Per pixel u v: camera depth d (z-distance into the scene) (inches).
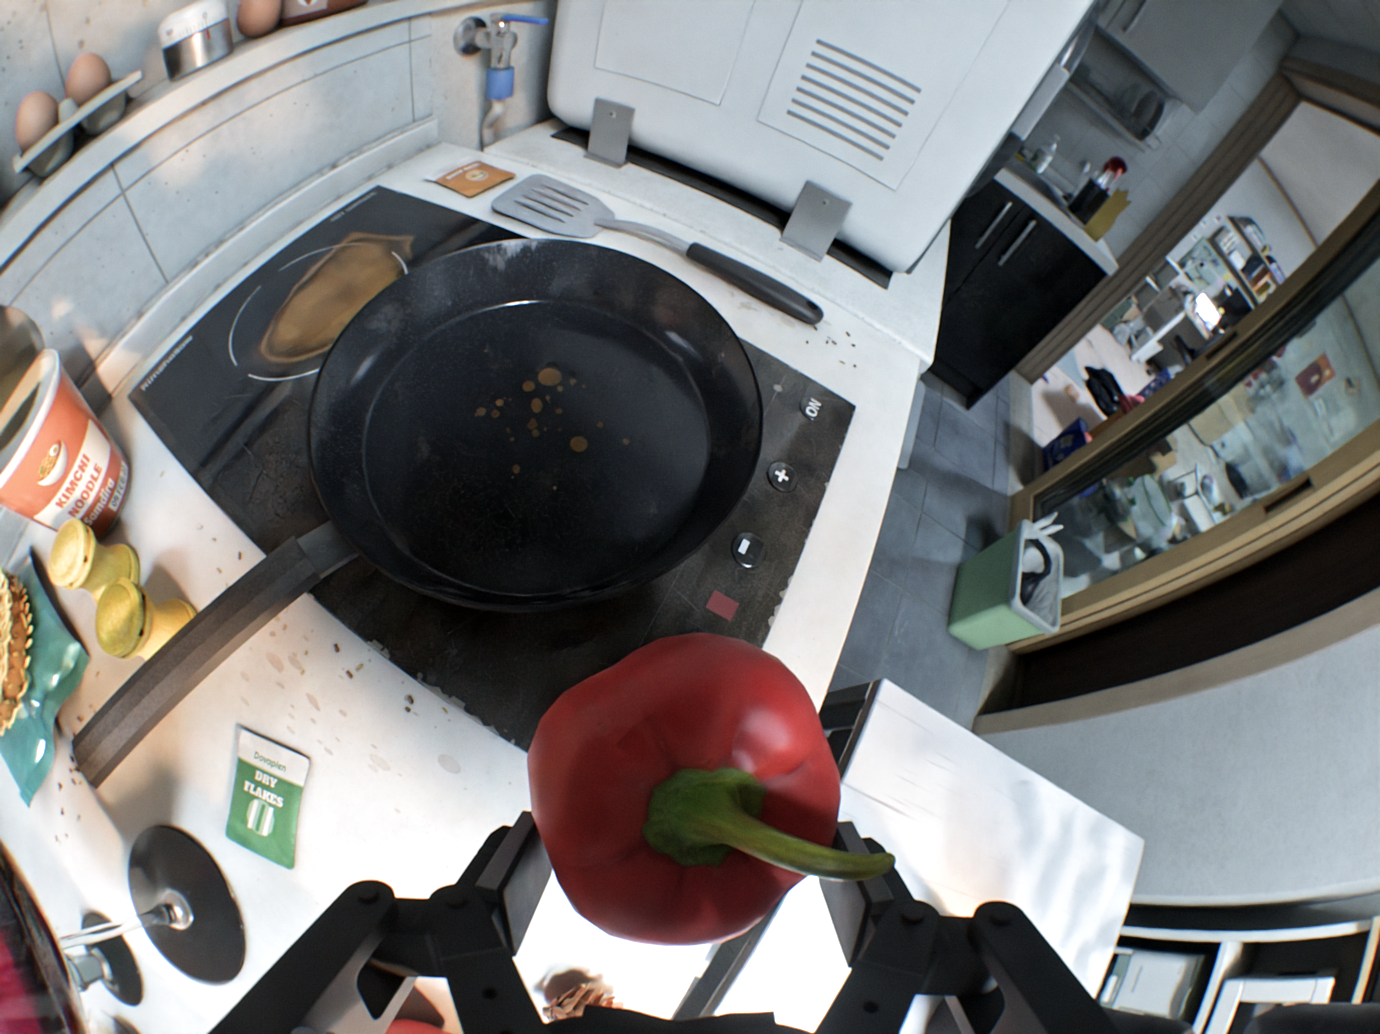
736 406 10.69
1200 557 27.65
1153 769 23.50
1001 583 45.41
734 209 18.36
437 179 13.98
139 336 8.04
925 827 11.69
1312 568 17.52
